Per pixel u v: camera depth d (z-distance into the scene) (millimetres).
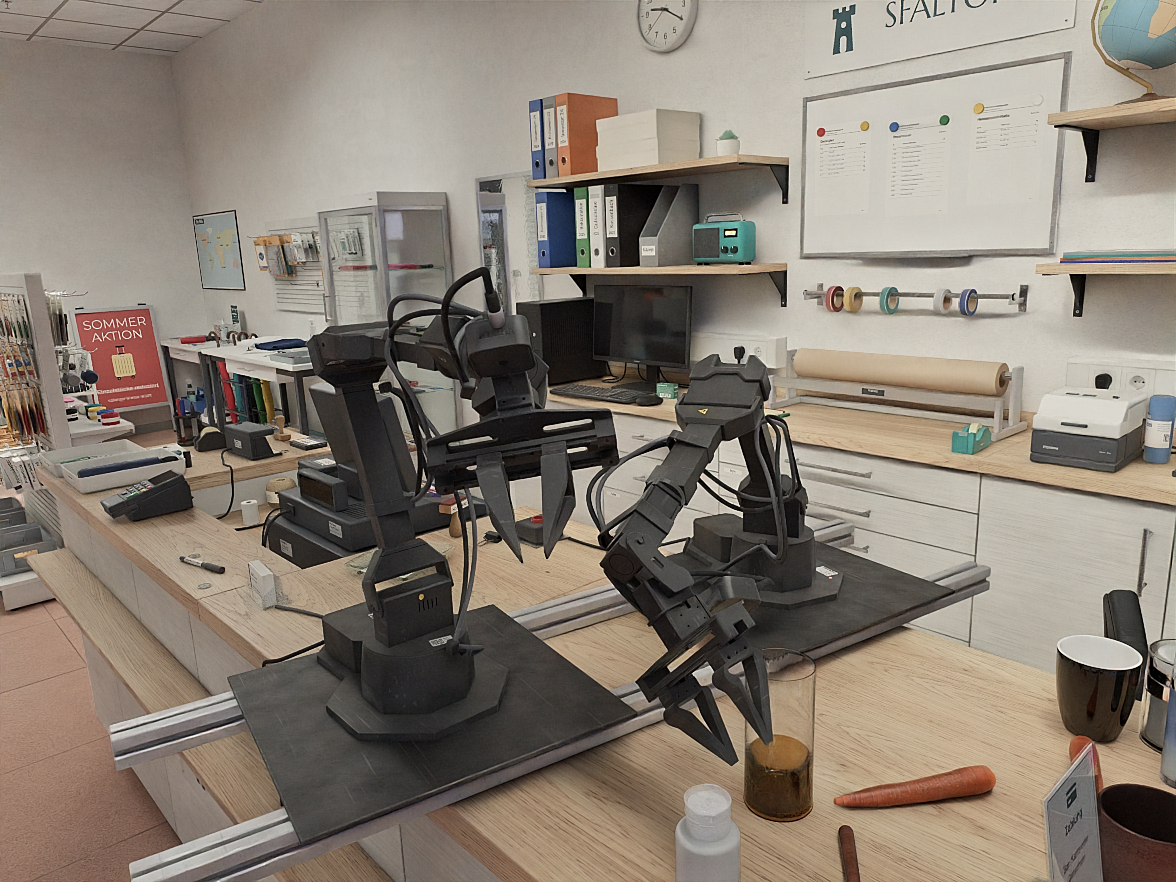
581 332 3760
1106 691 939
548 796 910
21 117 6686
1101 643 1004
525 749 916
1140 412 2166
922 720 1026
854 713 1046
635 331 3482
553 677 1066
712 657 762
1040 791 889
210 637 1581
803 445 2685
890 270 2843
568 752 975
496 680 1046
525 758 906
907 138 2707
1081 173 2375
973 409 2704
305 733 962
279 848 807
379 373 1039
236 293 7186
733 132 3205
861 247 2891
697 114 3253
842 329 3015
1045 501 2170
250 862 801
